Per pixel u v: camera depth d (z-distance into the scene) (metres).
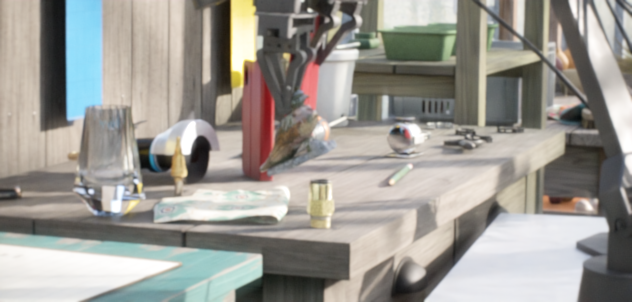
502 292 1.706
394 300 1.881
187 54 2.532
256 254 1.505
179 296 1.328
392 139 2.258
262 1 1.746
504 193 2.417
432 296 1.683
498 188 2.187
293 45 1.719
